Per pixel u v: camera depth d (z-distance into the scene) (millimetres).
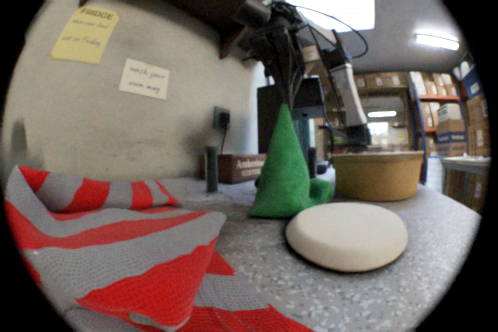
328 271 59
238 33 535
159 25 357
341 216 99
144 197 120
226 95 637
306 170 176
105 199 76
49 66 104
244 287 53
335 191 237
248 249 94
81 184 60
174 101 439
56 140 158
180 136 459
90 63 209
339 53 354
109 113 278
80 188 58
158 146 397
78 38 153
